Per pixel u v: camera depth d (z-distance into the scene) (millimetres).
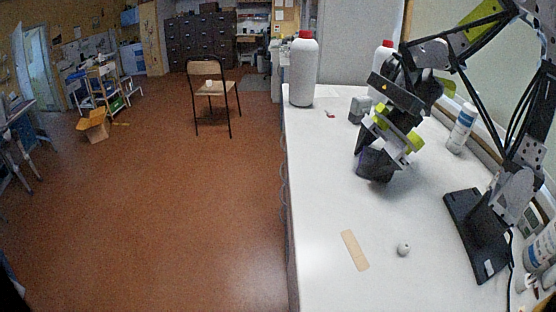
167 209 1035
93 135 1441
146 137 1724
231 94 2808
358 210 270
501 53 249
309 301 147
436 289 119
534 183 74
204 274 702
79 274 314
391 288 145
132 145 1572
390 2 661
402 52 283
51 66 1502
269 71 3878
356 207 276
